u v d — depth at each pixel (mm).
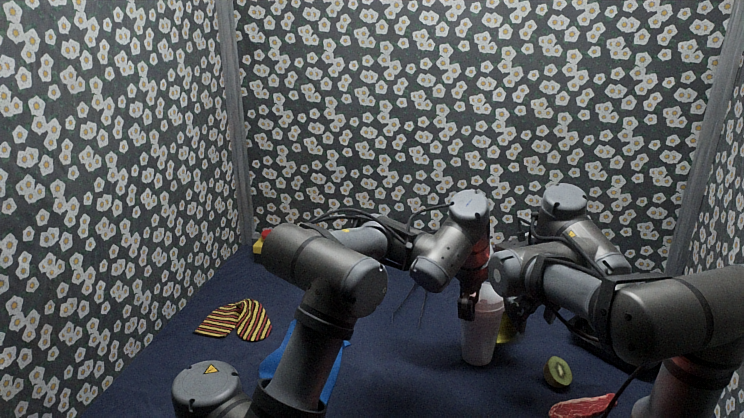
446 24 1254
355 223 949
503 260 755
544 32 1211
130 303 1148
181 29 1214
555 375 1088
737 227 1042
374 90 1357
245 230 1595
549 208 833
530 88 1266
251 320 1293
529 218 1395
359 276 689
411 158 1406
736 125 1101
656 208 1308
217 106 1395
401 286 1423
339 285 696
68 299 980
